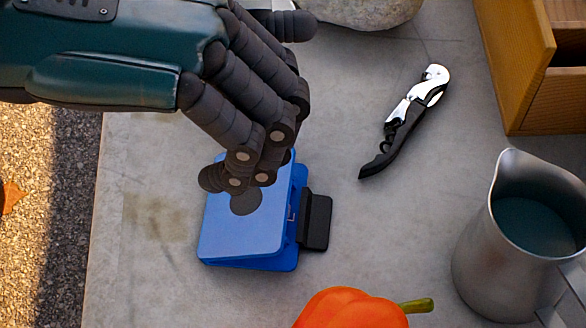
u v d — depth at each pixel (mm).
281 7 624
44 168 1498
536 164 563
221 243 602
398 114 672
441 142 675
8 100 360
